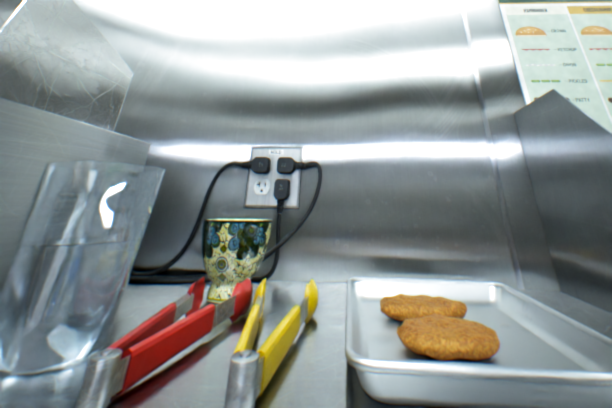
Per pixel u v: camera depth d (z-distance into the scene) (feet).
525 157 2.295
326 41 2.852
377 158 2.361
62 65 1.627
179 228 2.209
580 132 1.732
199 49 2.878
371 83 2.643
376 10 2.980
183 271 2.091
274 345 0.886
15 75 1.408
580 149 1.735
